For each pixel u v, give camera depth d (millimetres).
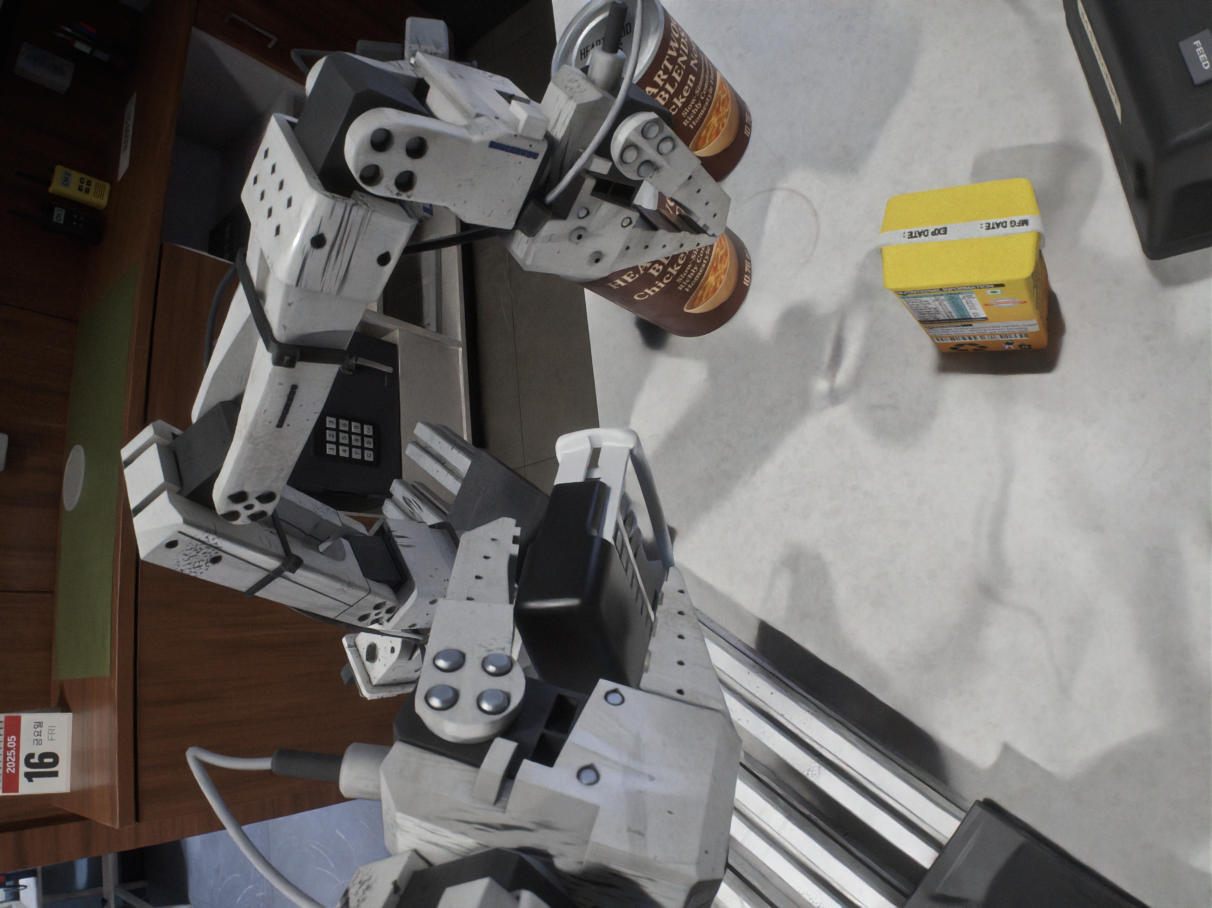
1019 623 319
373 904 120
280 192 190
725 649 375
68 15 1474
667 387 457
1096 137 324
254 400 220
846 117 408
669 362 459
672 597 192
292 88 1580
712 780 131
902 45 392
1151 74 218
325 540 345
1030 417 329
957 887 284
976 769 319
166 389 1171
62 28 1458
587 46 388
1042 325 304
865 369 382
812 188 416
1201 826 261
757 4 458
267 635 1217
